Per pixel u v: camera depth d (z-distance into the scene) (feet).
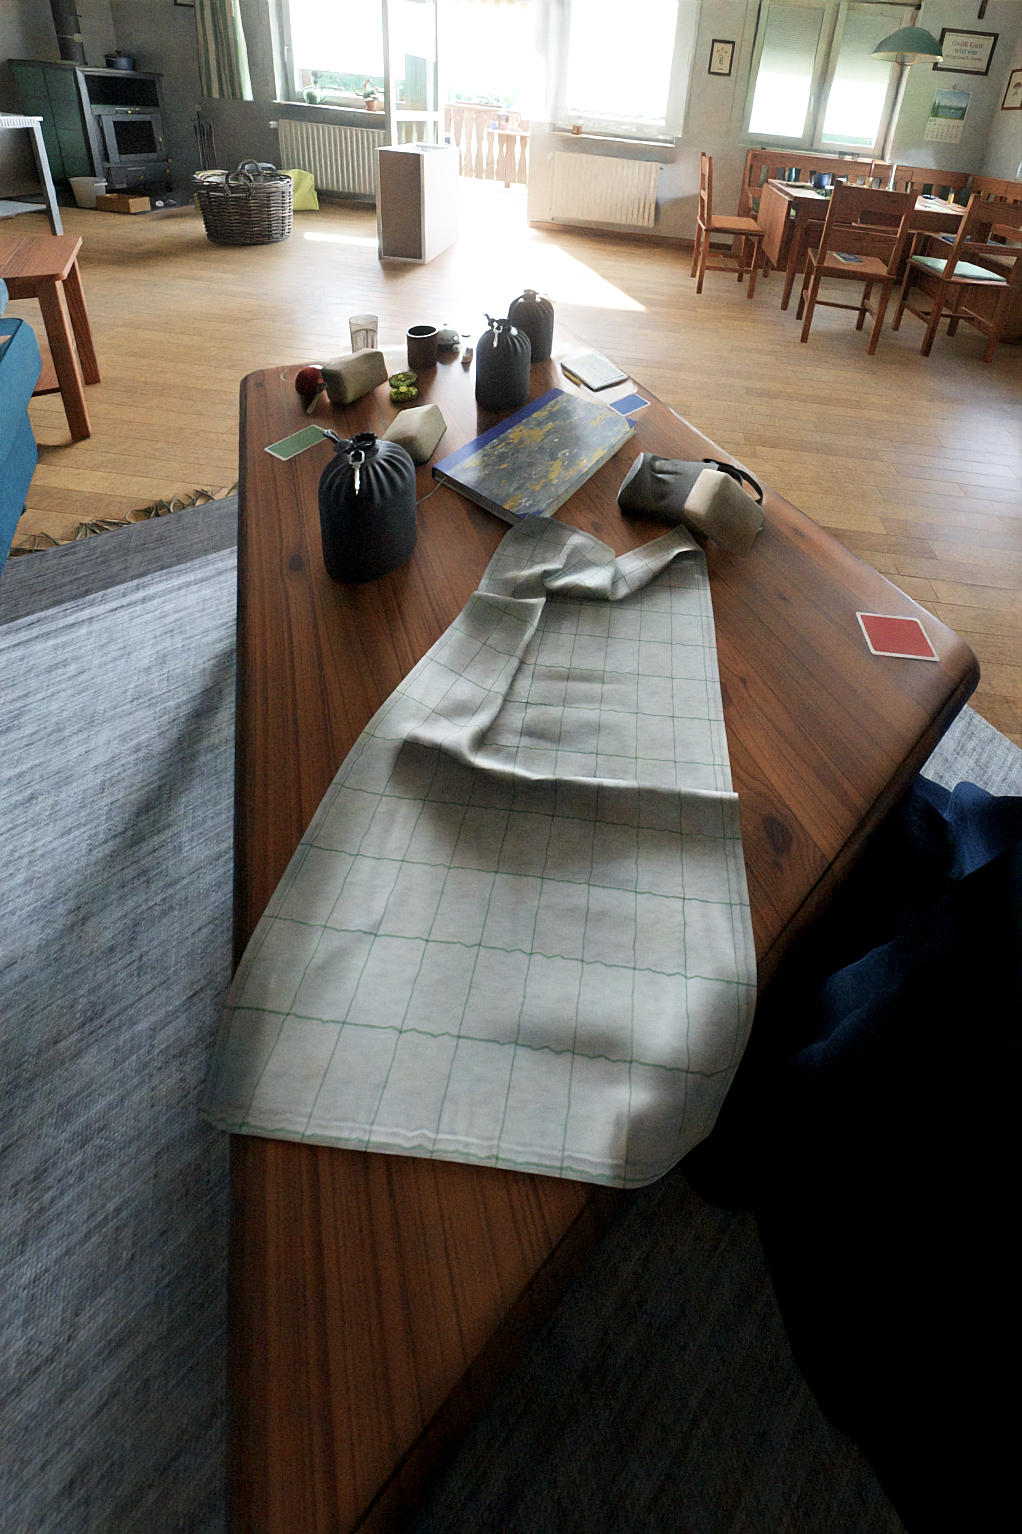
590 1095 1.131
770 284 12.233
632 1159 1.073
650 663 2.038
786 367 8.026
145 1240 1.597
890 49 9.820
